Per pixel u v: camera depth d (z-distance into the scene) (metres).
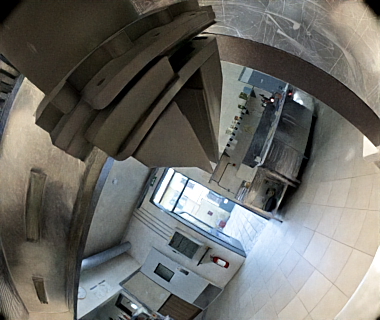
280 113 2.204
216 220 9.317
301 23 0.089
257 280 1.649
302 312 0.533
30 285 0.455
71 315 0.826
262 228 2.785
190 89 0.052
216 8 0.136
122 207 2.938
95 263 2.065
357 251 0.422
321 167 1.514
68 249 0.899
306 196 1.661
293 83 0.211
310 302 0.548
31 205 0.554
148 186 3.399
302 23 0.088
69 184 0.818
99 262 2.177
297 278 0.932
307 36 0.102
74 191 0.863
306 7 0.058
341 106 0.162
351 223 0.629
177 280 2.816
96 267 2.235
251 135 3.076
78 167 0.845
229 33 0.182
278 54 0.172
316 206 1.310
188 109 0.066
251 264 2.224
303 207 1.616
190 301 2.635
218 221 9.274
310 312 0.459
